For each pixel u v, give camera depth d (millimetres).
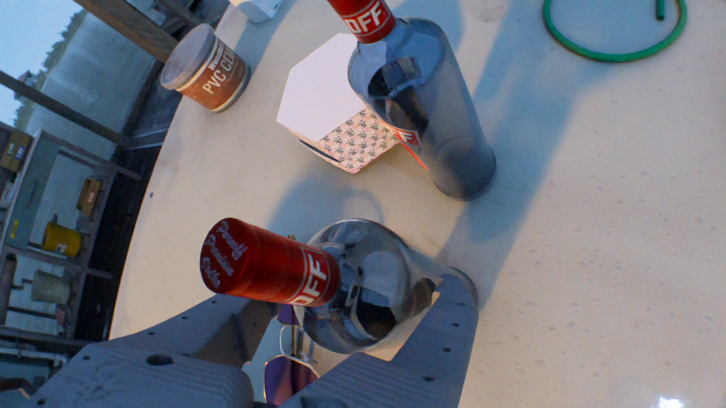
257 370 231
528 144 192
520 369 153
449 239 198
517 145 195
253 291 60
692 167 136
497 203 191
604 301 143
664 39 157
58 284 1861
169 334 64
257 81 359
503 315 168
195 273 302
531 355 153
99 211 2079
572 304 151
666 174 143
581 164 172
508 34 224
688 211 132
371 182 239
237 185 312
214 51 321
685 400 103
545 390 142
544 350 150
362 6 89
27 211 1597
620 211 153
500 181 194
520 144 195
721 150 128
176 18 2727
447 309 80
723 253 115
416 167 225
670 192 140
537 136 191
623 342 131
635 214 148
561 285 157
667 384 111
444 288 91
